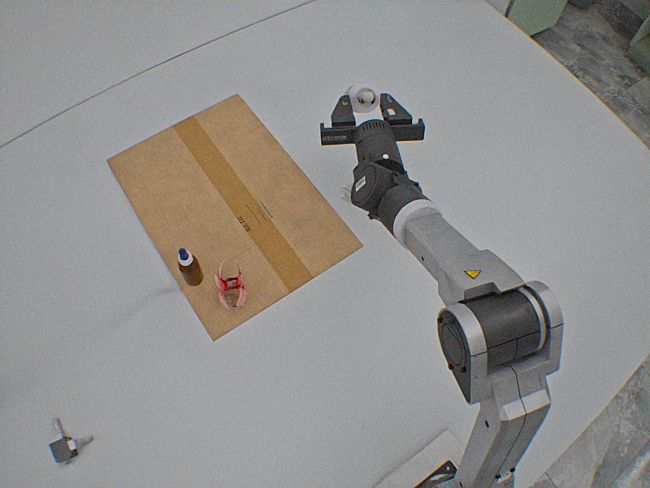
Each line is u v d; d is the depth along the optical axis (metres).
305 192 0.873
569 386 0.741
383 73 1.027
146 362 0.725
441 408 0.719
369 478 0.668
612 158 0.970
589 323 0.793
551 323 0.372
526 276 0.828
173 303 0.770
